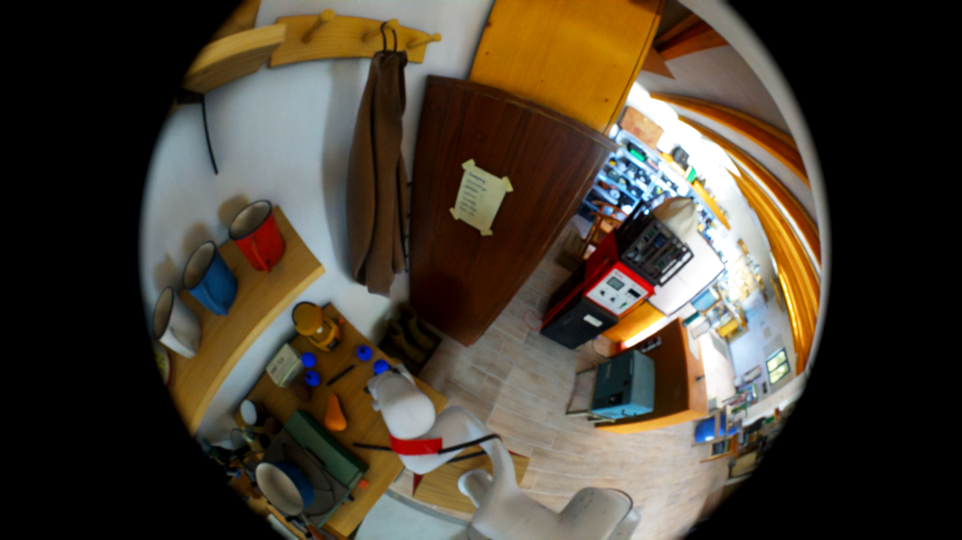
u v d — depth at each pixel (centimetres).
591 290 119.5
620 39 28.1
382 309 105.9
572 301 137.7
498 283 83.5
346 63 22.5
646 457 80.4
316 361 42.5
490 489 12.2
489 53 50.3
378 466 27.9
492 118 46.5
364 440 32.5
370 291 63.5
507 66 51.7
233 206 15.8
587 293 122.5
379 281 59.1
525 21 37.0
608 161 305.3
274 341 34.8
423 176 68.6
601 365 125.3
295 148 25.3
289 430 19.4
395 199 47.1
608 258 104.2
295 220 34.1
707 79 31.6
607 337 186.1
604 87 42.8
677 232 71.8
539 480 75.8
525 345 159.7
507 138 48.4
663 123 214.1
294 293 19.3
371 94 25.5
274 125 17.6
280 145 21.4
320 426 28.3
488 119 47.2
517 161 51.2
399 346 120.8
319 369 41.3
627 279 101.8
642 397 76.0
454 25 35.1
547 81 50.2
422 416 19.1
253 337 12.3
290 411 26.5
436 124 54.1
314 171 33.3
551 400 128.1
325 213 43.0
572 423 114.6
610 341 184.1
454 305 112.0
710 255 86.3
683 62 38.3
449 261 90.0
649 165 251.0
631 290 104.0
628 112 219.1
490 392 124.4
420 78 43.7
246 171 16.2
